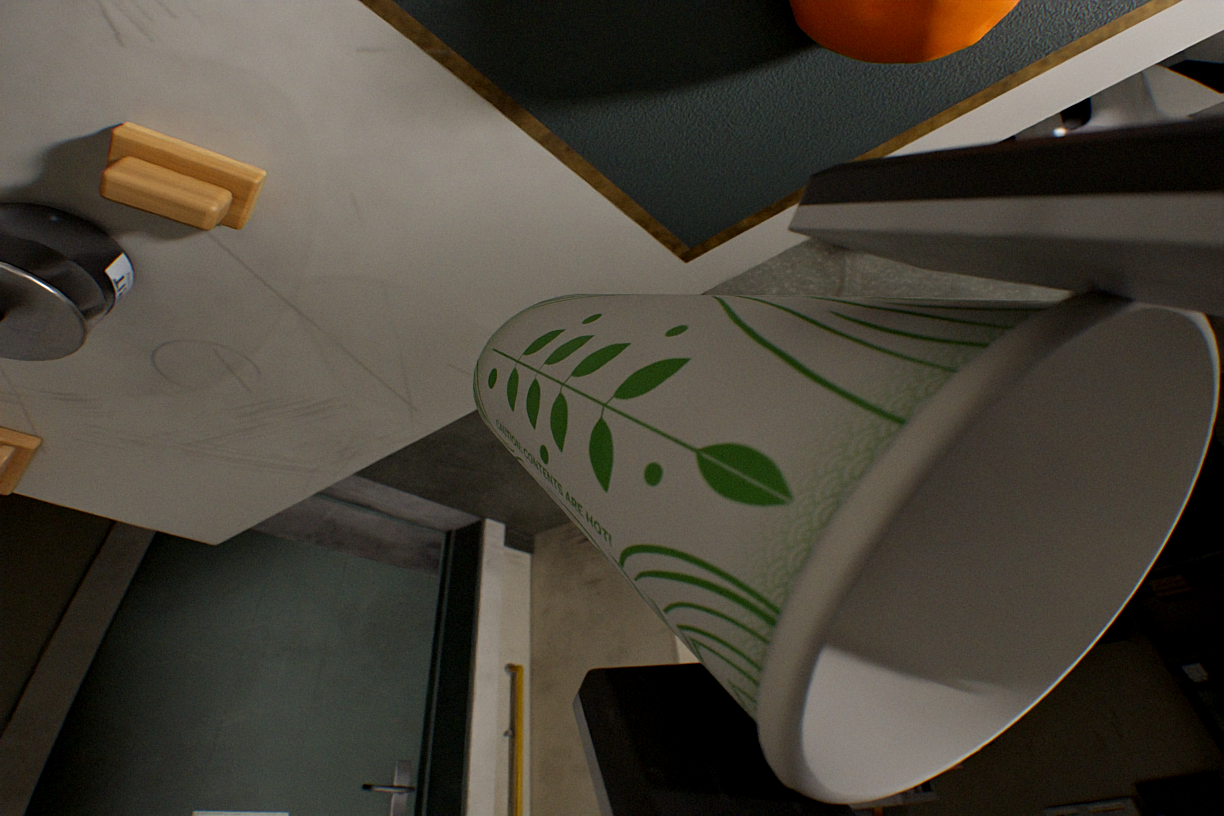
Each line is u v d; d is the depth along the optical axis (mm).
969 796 3079
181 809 1247
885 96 230
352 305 307
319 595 1808
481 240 279
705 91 226
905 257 64
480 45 208
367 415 386
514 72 216
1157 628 3031
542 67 216
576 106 229
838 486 51
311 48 205
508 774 1696
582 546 2189
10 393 348
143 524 498
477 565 2108
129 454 409
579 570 2127
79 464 417
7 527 1204
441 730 1746
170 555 1570
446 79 217
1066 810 2741
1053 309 51
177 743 1324
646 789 63
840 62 218
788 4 201
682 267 299
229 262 280
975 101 233
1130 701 2916
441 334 329
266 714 1501
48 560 1225
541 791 1685
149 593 1478
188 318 308
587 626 1957
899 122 239
